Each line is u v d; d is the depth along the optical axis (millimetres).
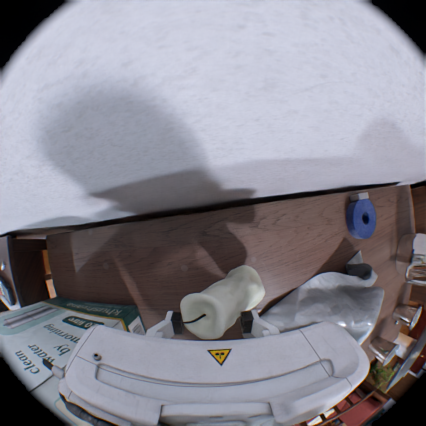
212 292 136
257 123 74
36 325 99
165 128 68
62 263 271
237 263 271
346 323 190
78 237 277
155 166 108
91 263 272
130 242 276
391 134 68
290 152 113
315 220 277
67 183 92
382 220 274
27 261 230
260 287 198
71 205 147
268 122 73
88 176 94
